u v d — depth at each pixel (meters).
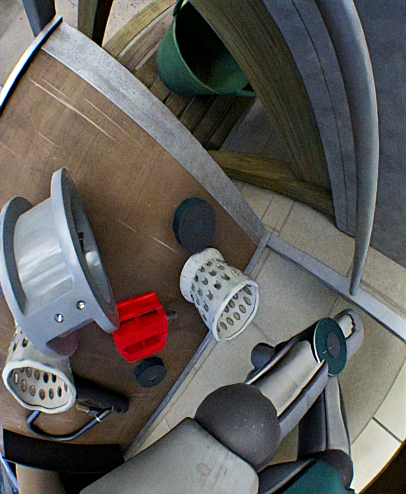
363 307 0.248
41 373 0.176
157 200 0.259
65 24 0.091
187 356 0.431
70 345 0.138
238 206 0.350
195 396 0.508
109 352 0.297
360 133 0.061
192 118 0.683
